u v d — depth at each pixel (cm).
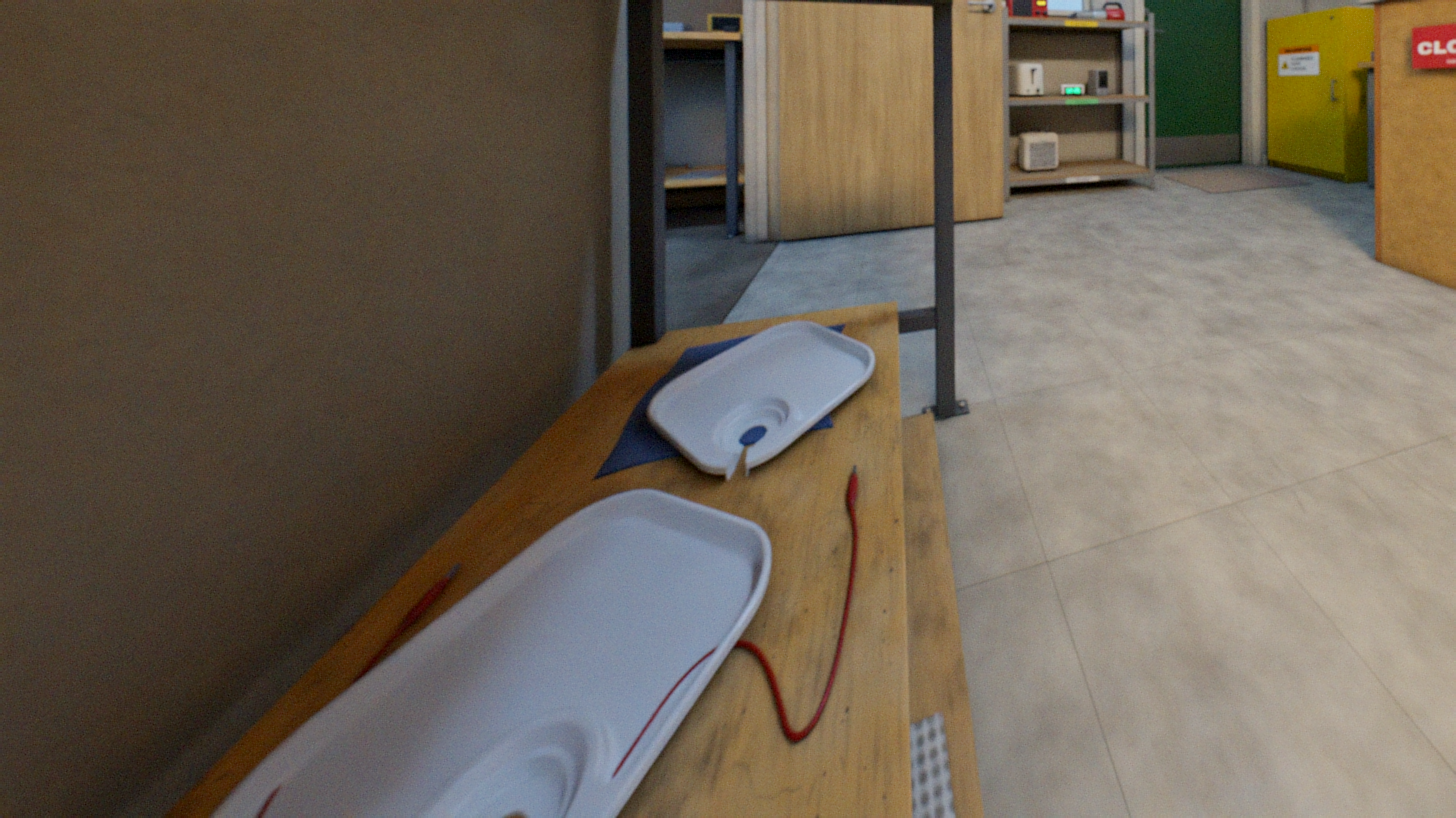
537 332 55.7
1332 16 271.2
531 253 54.9
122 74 25.8
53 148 23.6
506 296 51.3
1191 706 43.9
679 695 29.4
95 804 24.7
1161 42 309.3
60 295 23.8
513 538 40.0
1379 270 144.2
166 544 27.2
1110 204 224.6
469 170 46.9
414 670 30.8
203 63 28.8
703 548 38.8
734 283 138.5
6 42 22.4
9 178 22.5
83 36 24.5
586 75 65.0
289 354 32.8
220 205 29.5
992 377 93.3
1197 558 57.6
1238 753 40.8
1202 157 318.2
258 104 31.3
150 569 26.6
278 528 32.1
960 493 67.0
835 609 34.4
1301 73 292.2
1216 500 65.5
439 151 43.8
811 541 39.5
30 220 23.0
